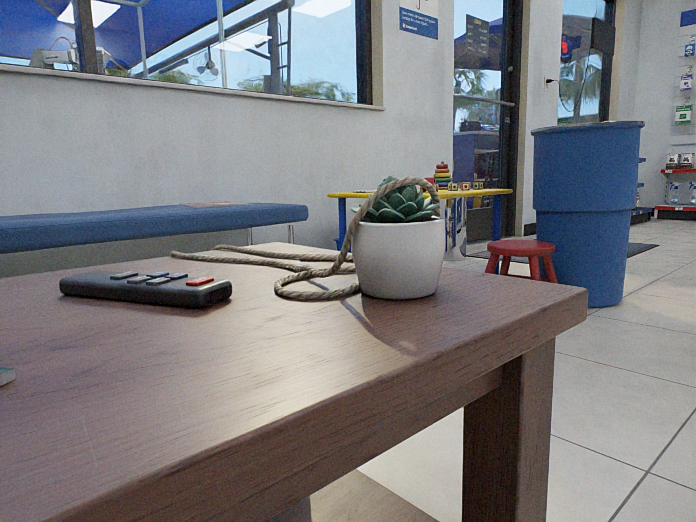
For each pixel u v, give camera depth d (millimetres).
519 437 412
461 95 3291
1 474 174
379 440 315
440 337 308
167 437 196
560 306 388
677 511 752
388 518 556
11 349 306
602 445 938
